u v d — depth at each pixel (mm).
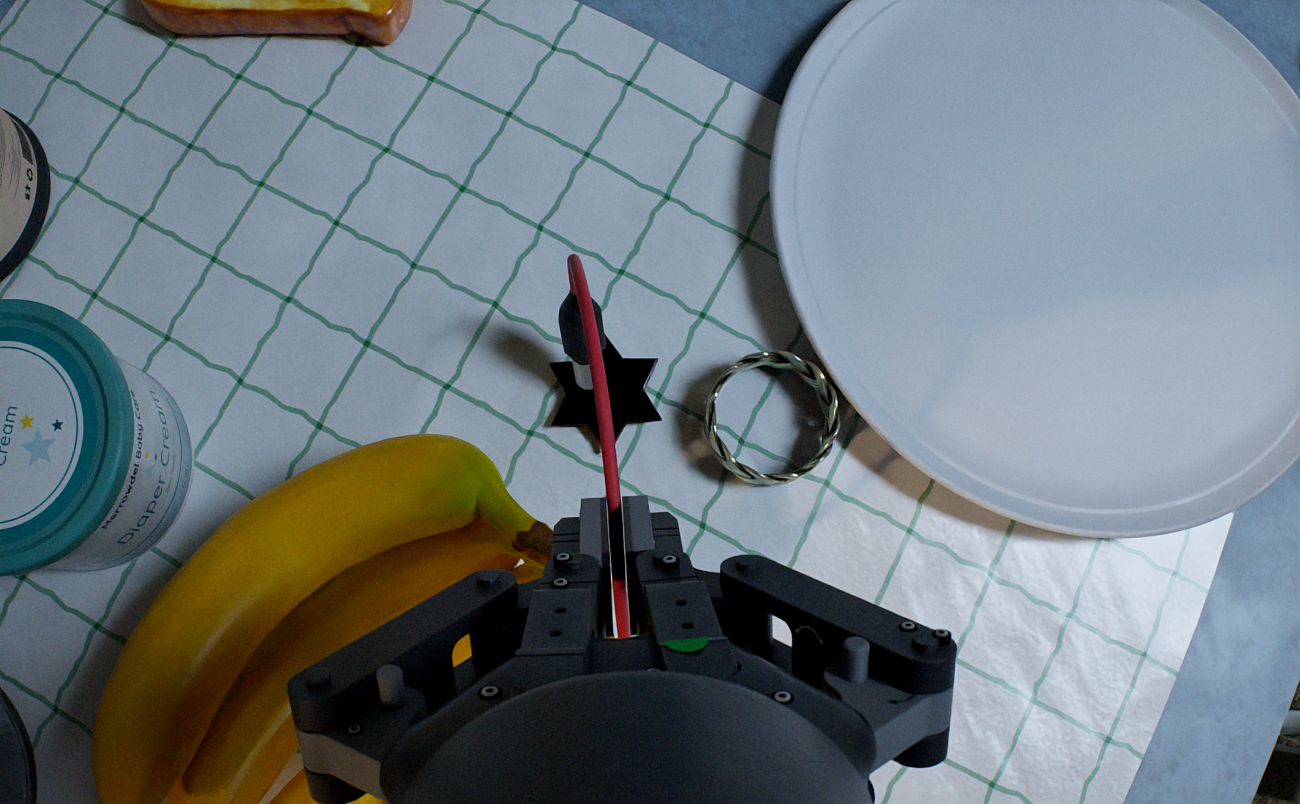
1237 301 418
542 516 392
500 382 400
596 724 129
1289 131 437
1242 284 420
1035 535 406
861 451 406
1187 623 404
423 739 170
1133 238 419
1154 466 402
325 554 329
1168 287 416
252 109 412
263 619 323
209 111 411
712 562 394
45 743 360
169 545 378
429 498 326
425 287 404
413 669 198
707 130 426
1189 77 439
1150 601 404
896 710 184
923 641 189
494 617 219
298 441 390
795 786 124
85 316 392
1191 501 397
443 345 401
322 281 401
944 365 401
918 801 383
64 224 397
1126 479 399
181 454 368
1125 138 428
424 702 192
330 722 182
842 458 405
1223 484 400
